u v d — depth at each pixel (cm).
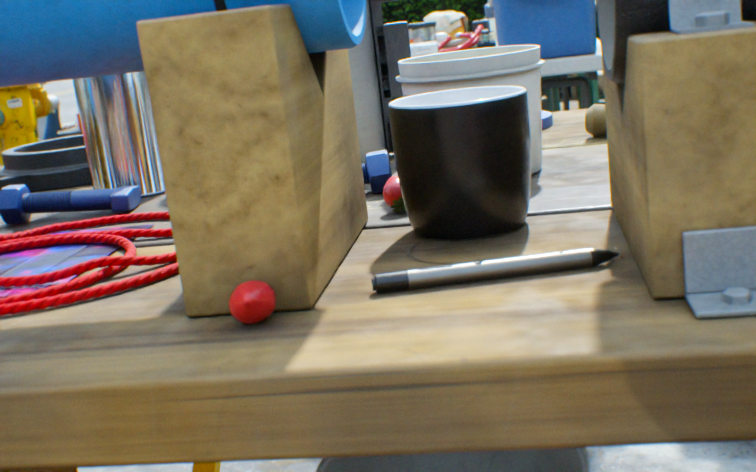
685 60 42.0
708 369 38.9
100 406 43.3
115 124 88.0
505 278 51.2
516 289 49.1
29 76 56.5
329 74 58.9
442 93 65.6
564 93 380.2
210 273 49.8
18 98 475.2
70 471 100.7
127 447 43.6
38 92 506.7
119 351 46.9
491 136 57.9
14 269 66.1
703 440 39.7
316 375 41.5
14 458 44.6
